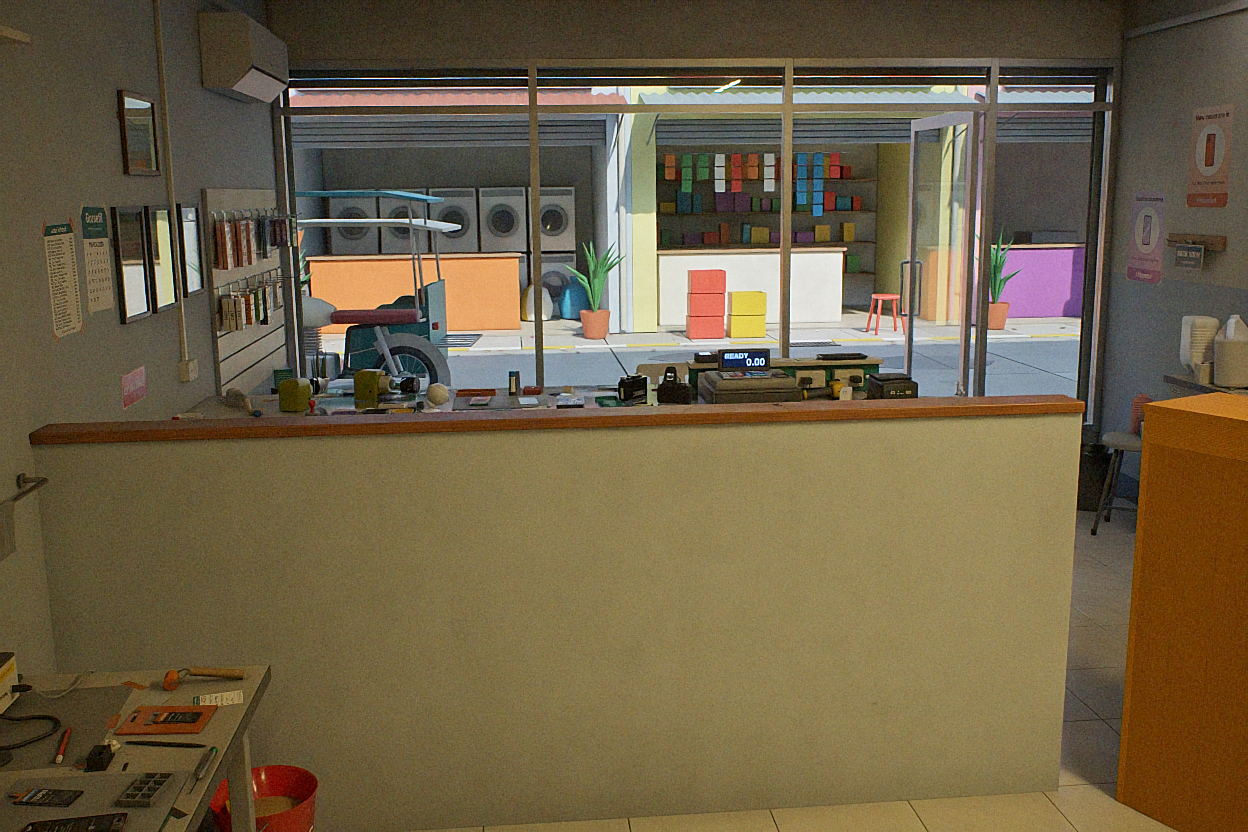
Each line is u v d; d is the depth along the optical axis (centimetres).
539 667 317.0
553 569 312.3
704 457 310.5
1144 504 314.8
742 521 314.7
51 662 301.3
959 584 324.0
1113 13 637.9
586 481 308.7
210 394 467.8
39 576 295.6
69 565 300.0
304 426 297.6
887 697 328.3
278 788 306.9
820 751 329.5
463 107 615.3
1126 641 449.9
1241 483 290.2
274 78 537.3
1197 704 307.1
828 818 326.0
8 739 207.1
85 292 333.6
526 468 306.5
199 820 183.9
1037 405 314.9
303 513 303.2
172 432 294.8
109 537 299.7
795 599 320.3
